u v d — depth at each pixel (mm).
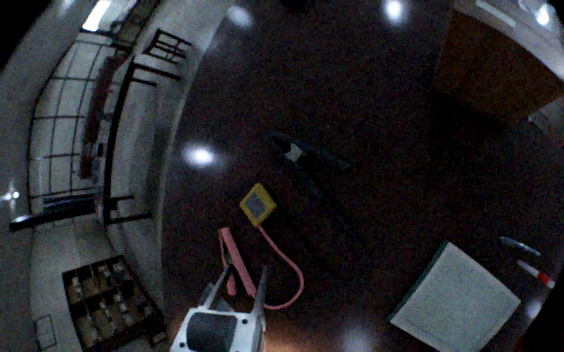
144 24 2322
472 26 64
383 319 388
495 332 262
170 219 655
